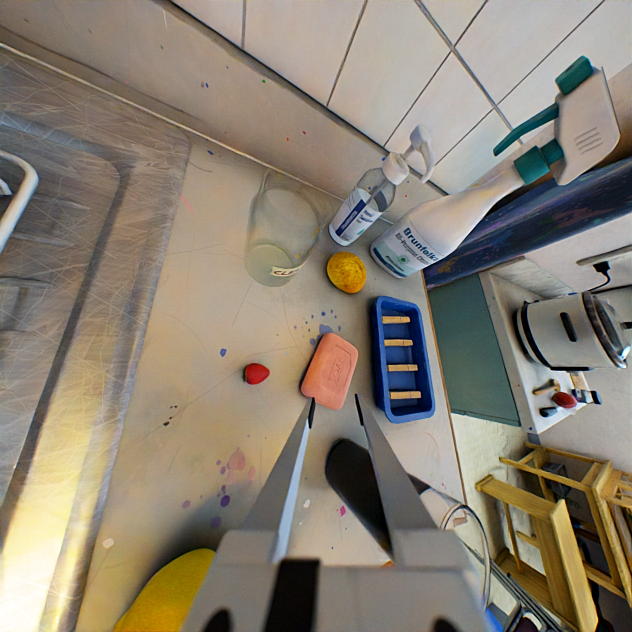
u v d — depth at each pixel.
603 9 0.175
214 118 0.244
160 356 0.178
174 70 0.203
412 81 0.223
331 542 0.203
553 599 1.195
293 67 0.211
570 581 1.134
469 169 0.328
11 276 0.150
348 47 0.199
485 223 0.394
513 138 0.183
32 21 0.170
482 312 0.684
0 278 0.146
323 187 0.343
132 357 0.166
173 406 0.173
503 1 0.172
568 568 1.156
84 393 0.148
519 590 1.037
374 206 0.287
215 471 0.175
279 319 0.244
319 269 0.297
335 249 0.325
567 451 2.031
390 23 0.184
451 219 0.255
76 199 0.182
